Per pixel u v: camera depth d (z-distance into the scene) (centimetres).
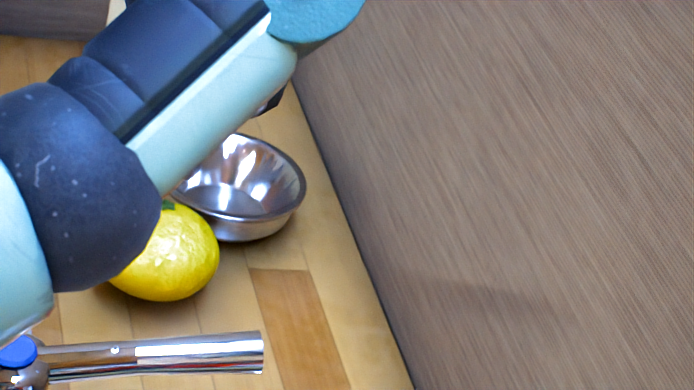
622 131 61.3
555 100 67.3
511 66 72.0
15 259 11.6
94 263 12.3
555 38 67.6
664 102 58.2
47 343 77.3
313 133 102.5
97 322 79.7
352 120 94.6
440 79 80.6
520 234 70.1
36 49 102.4
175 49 12.4
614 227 61.5
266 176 93.1
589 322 63.2
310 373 80.5
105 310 80.7
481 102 75.2
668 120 57.8
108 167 12.1
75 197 12.0
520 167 70.5
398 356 83.6
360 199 92.4
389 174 87.6
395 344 84.5
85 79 12.4
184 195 91.7
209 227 82.0
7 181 11.6
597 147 63.3
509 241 71.3
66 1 103.0
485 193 74.2
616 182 61.5
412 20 85.2
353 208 93.6
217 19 12.6
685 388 55.8
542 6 69.0
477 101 75.7
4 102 12.3
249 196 93.4
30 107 12.1
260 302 84.7
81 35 105.0
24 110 12.1
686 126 56.6
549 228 67.2
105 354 45.6
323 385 79.9
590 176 63.7
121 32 12.6
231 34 12.6
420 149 83.0
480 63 75.6
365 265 90.5
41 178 11.9
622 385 60.3
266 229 87.9
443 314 78.7
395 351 84.0
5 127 12.0
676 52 57.5
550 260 67.0
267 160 93.2
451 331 77.6
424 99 82.8
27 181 11.9
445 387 78.0
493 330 72.5
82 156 12.0
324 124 100.2
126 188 12.2
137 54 12.4
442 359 78.5
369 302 87.3
